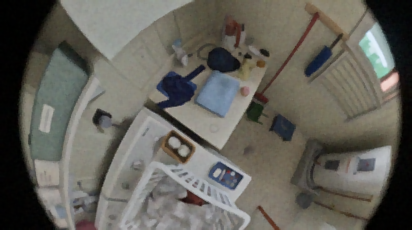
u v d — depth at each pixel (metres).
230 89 0.637
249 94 0.673
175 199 0.340
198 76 0.723
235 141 1.477
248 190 1.266
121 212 0.438
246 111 1.588
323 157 0.942
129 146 0.445
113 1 0.065
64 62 0.061
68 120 0.117
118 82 0.436
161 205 0.346
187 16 0.540
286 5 0.348
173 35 0.573
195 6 0.519
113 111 0.487
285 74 0.877
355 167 0.318
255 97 1.452
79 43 0.140
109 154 0.560
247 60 0.697
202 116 0.644
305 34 0.404
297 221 0.880
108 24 0.093
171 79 0.719
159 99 0.688
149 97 0.697
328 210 0.500
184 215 0.321
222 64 0.645
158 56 0.589
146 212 0.363
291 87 0.949
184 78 0.710
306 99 0.906
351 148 0.634
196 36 0.745
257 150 1.425
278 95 1.196
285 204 1.121
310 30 0.379
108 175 0.394
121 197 0.437
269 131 1.466
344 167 0.483
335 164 0.642
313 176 0.962
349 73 0.307
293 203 1.102
